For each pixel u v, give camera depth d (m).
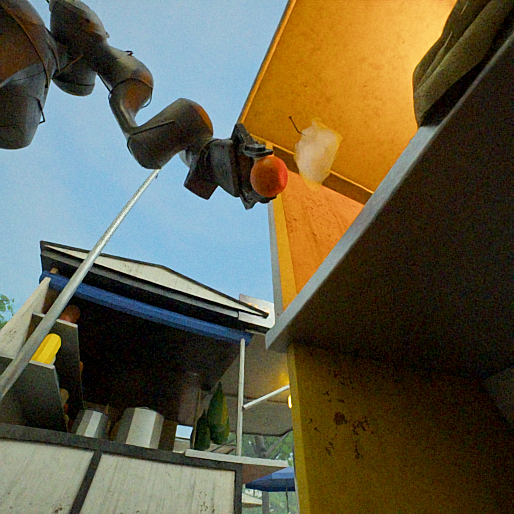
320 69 1.028
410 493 0.283
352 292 0.333
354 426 0.323
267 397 1.842
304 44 0.976
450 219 0.266
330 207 0.912
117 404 3.453
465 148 0.220
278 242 0.582
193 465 1.351
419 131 0.234
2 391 0.661
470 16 0.185
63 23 0.544
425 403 0.402
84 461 1.171
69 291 0.965
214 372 2.760
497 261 0.303
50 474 1.095
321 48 0.979
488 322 0.381
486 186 0.242
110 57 0.602
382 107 1.115
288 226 0.676
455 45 0.186
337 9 0.898
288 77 1.055
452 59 0.186
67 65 0.579
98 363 2.737
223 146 0.458
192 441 2.558
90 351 2.587
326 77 1.051
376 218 0.267
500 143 0.216
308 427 0.300
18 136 0.428
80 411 1.919
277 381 2.878
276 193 0.418
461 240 0.283
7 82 0.347
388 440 0.325
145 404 3.396
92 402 3.461
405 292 0.334
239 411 1.706
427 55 0.216
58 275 1.846
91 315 2.212
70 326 1.729
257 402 1.785
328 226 0.783
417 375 0.447
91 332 2.372
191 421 3.775
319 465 0.269
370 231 0.277
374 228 0.275
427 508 0.278
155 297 2.050
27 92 0.390
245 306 2.276
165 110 0.538
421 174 0.237
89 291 1.875
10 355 1.427
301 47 0.985
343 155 1.256
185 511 1.188
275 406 3.395
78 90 0.647
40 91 0.411
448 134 0.213
